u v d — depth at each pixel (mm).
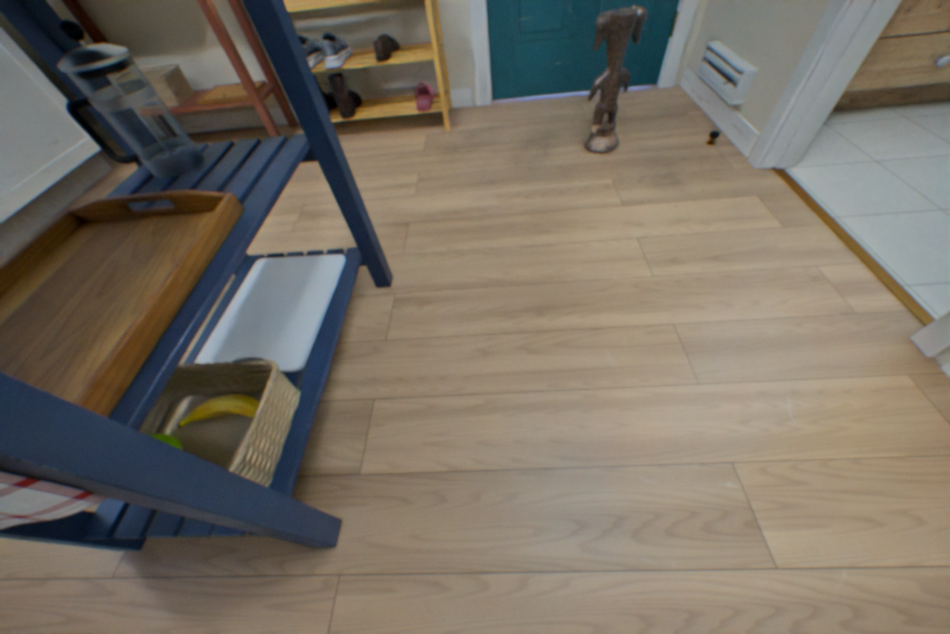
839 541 614
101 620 635
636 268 1051
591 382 838
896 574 581
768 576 593
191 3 1547
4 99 1345
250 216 584
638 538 641
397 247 1206
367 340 972
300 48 644
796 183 1226
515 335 940
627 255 1088
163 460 349
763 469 693
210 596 643
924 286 923
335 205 1399
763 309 923
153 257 522
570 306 984
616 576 611
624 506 674
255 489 470
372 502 717
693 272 1022
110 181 1695
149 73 1700
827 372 803
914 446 695
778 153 1259
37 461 256
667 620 571
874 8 941
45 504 294
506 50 1689
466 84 1799
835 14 970
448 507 700
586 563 625
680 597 586
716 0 1494
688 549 625
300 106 688
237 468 541
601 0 1555
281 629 606
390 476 745
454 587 621
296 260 984
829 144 1363
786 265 1008
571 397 819
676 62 1719
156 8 1559
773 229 1102
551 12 1582
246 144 757
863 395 764
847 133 1399
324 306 867
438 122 1783
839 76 1064
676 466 710
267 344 808
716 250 1068
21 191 1373
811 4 1057
